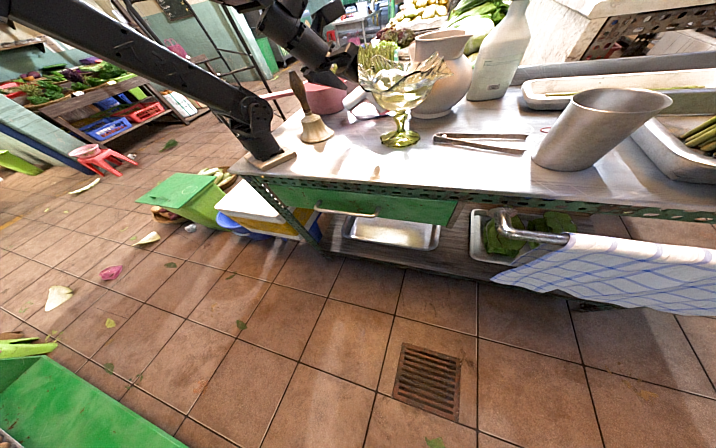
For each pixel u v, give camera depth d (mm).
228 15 1331
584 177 297
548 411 623
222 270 1144
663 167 278
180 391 794
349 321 873
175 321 986
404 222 952
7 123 1684
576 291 435
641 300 392
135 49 235
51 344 979
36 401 763
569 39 511
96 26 211
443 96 415
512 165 336
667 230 935
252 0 282
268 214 708
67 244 1496
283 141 516
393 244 841
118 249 1382
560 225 700
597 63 461
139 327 992
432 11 1850
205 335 921
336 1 348
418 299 892
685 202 248
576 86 453
